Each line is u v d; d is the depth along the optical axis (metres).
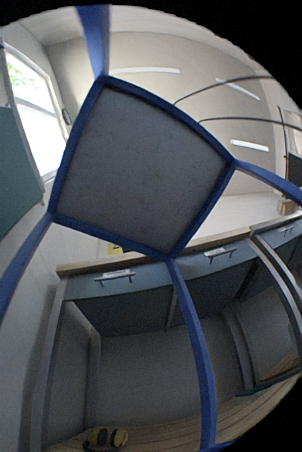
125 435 0.172
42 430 0.133
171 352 0.667
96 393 0.523
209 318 0.737
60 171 0.324
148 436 0.179
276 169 1.241
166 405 0.403
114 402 0.498
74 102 1.277
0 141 0.298
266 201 1.437
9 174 0.339
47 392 0.252
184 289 0.370
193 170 0.325
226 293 0.537
